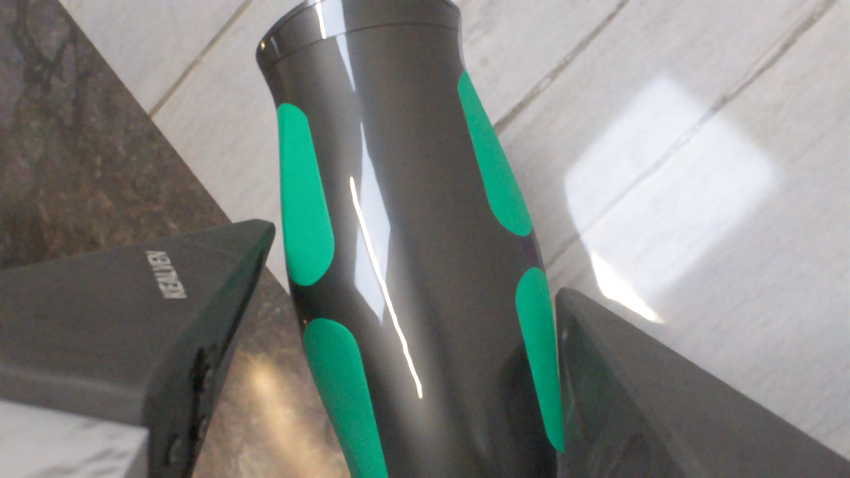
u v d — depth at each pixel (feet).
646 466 0.249
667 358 0.315
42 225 0.881
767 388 0.568
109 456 0.179
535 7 0.672
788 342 0.566
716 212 0.596
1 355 0.183
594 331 0.329
